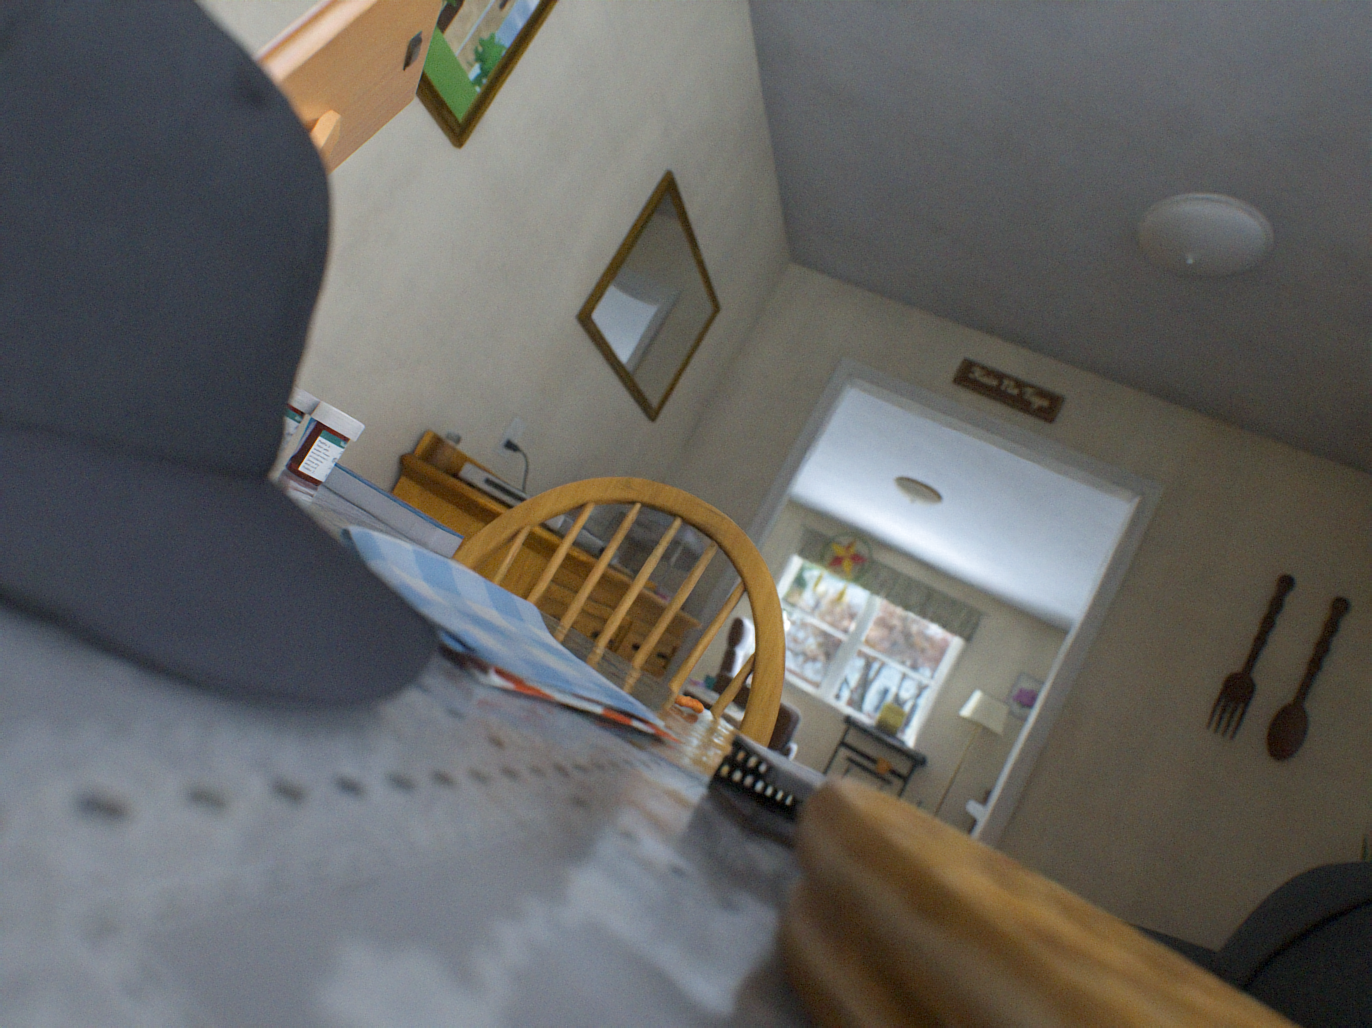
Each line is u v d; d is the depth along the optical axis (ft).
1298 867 7.907
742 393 10.775
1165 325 8.183
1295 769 8.140
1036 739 8.752
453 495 5.533
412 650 0.621
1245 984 0.984
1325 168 5.667
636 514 3.043
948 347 10.275
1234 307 7.422
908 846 0.444
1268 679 8.417
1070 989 0.337
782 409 10.576
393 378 5.306
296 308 0.626
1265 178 5.995
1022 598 22.065
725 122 7.714
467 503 5.490
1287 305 7.054
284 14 3.614
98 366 0.475
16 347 0.439
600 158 6.218
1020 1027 0.339
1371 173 5.521
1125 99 5.998
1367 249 6.099
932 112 7.149
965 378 10.031
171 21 0.491
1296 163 5.749
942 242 8.882
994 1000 0.350
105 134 0.455
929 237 8.922
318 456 2.178
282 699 0.483
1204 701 8.501
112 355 0.482
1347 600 8.355
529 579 5.266
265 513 0.587
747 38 7.357
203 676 0.452
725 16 6.862
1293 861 7.931
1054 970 0.345
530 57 5.078
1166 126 6.028
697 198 7.916
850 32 6.785
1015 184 7.443
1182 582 8.872
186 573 0.476
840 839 0.485
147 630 0.435
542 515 3.089
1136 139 6.277
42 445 0.451
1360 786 7.971
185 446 0.539
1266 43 5.087
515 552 3.060
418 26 1.443
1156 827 8.286
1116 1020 0.323
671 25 6.240
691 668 2.735
